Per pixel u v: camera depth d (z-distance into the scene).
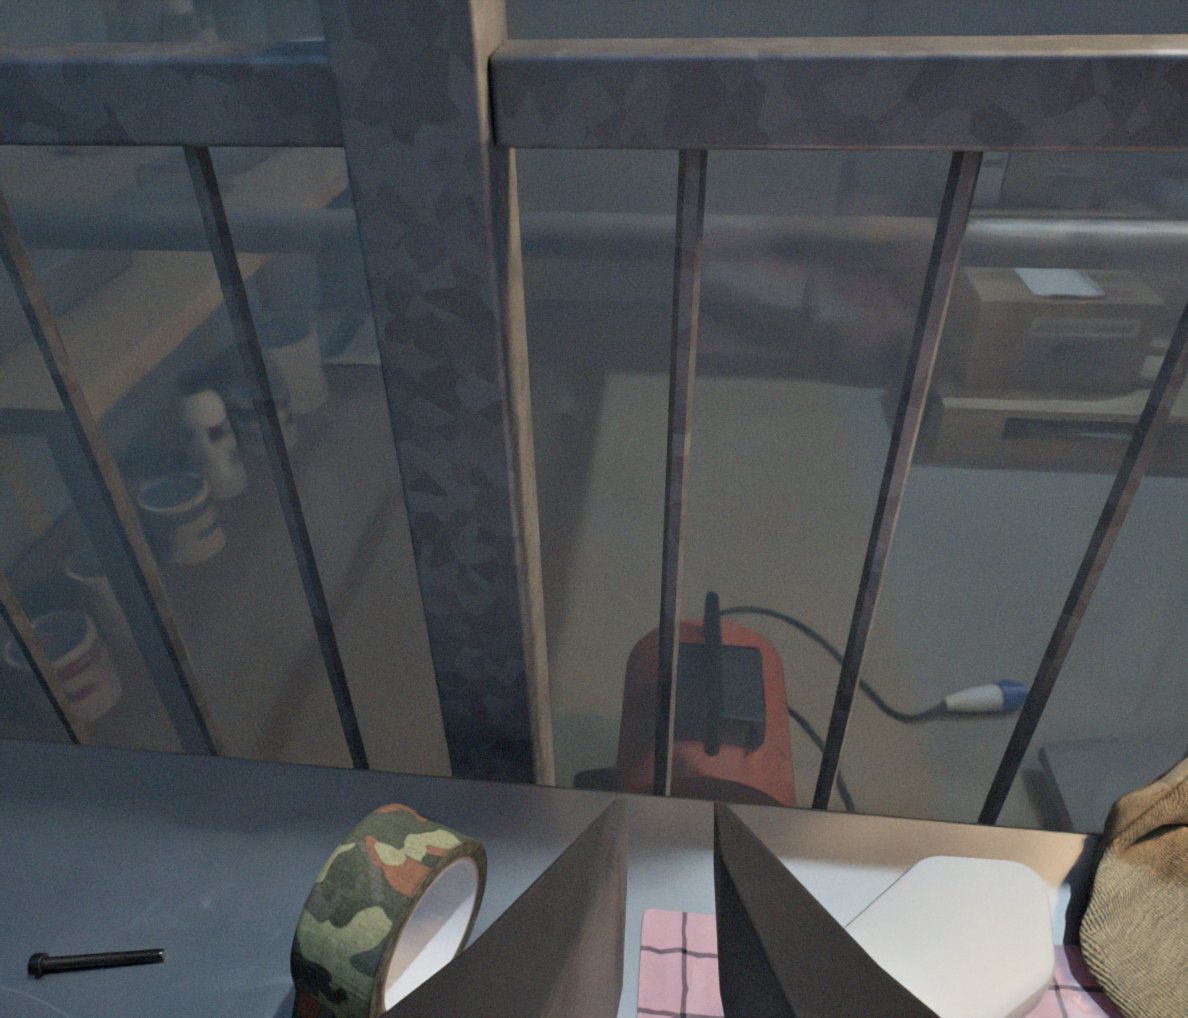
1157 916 0.376
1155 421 0.342
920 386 0.345
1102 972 0.357
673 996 0.362
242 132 0.307
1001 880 0.351
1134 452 0.353
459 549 0.395
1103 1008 0.354
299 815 0.435
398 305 0.328
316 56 0.291
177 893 0.404
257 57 0.293
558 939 0.084
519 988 0.076
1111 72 0.266
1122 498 0.364
